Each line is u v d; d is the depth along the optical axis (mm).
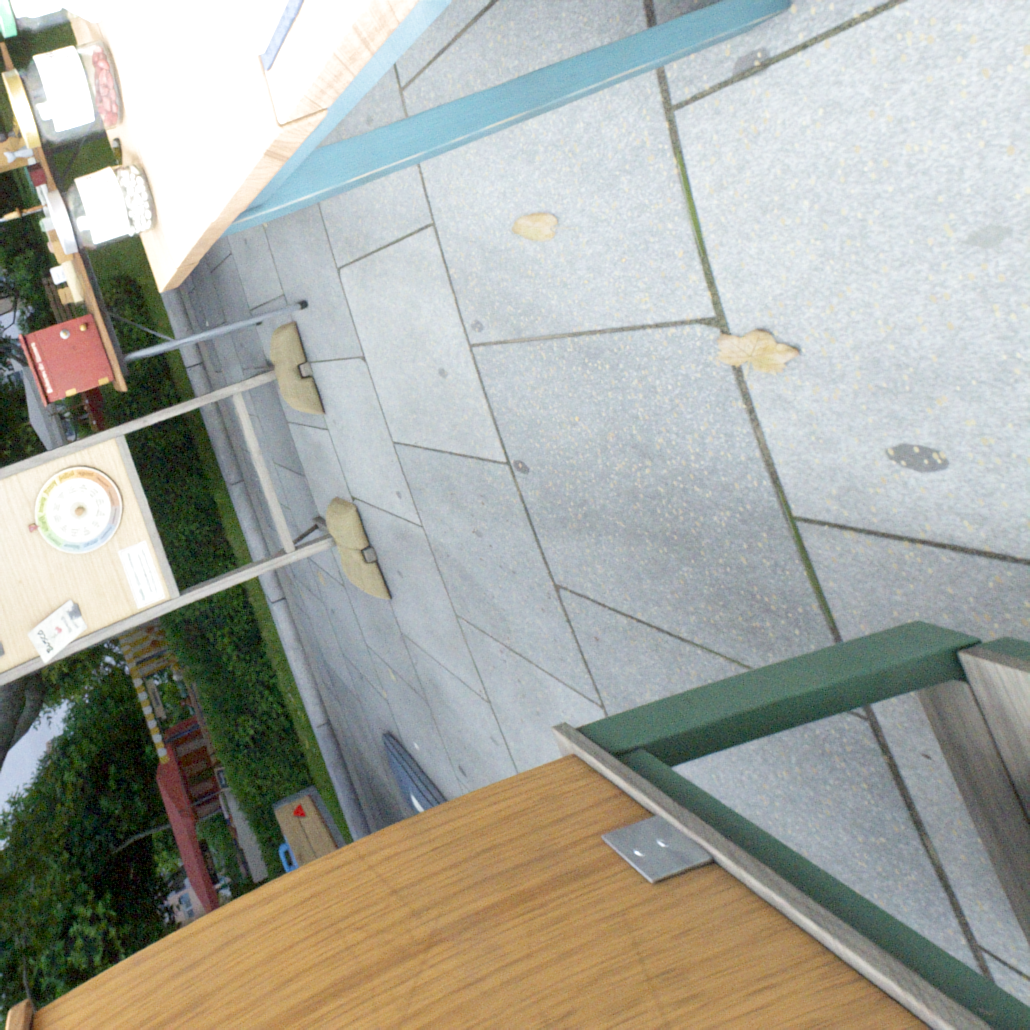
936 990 326
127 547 2045
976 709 506
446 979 376
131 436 4252
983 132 537
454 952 386
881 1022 325
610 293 841
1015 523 602
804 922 360
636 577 986
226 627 4370
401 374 1390
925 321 598
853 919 361
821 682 495
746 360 726
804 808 903
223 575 2114
